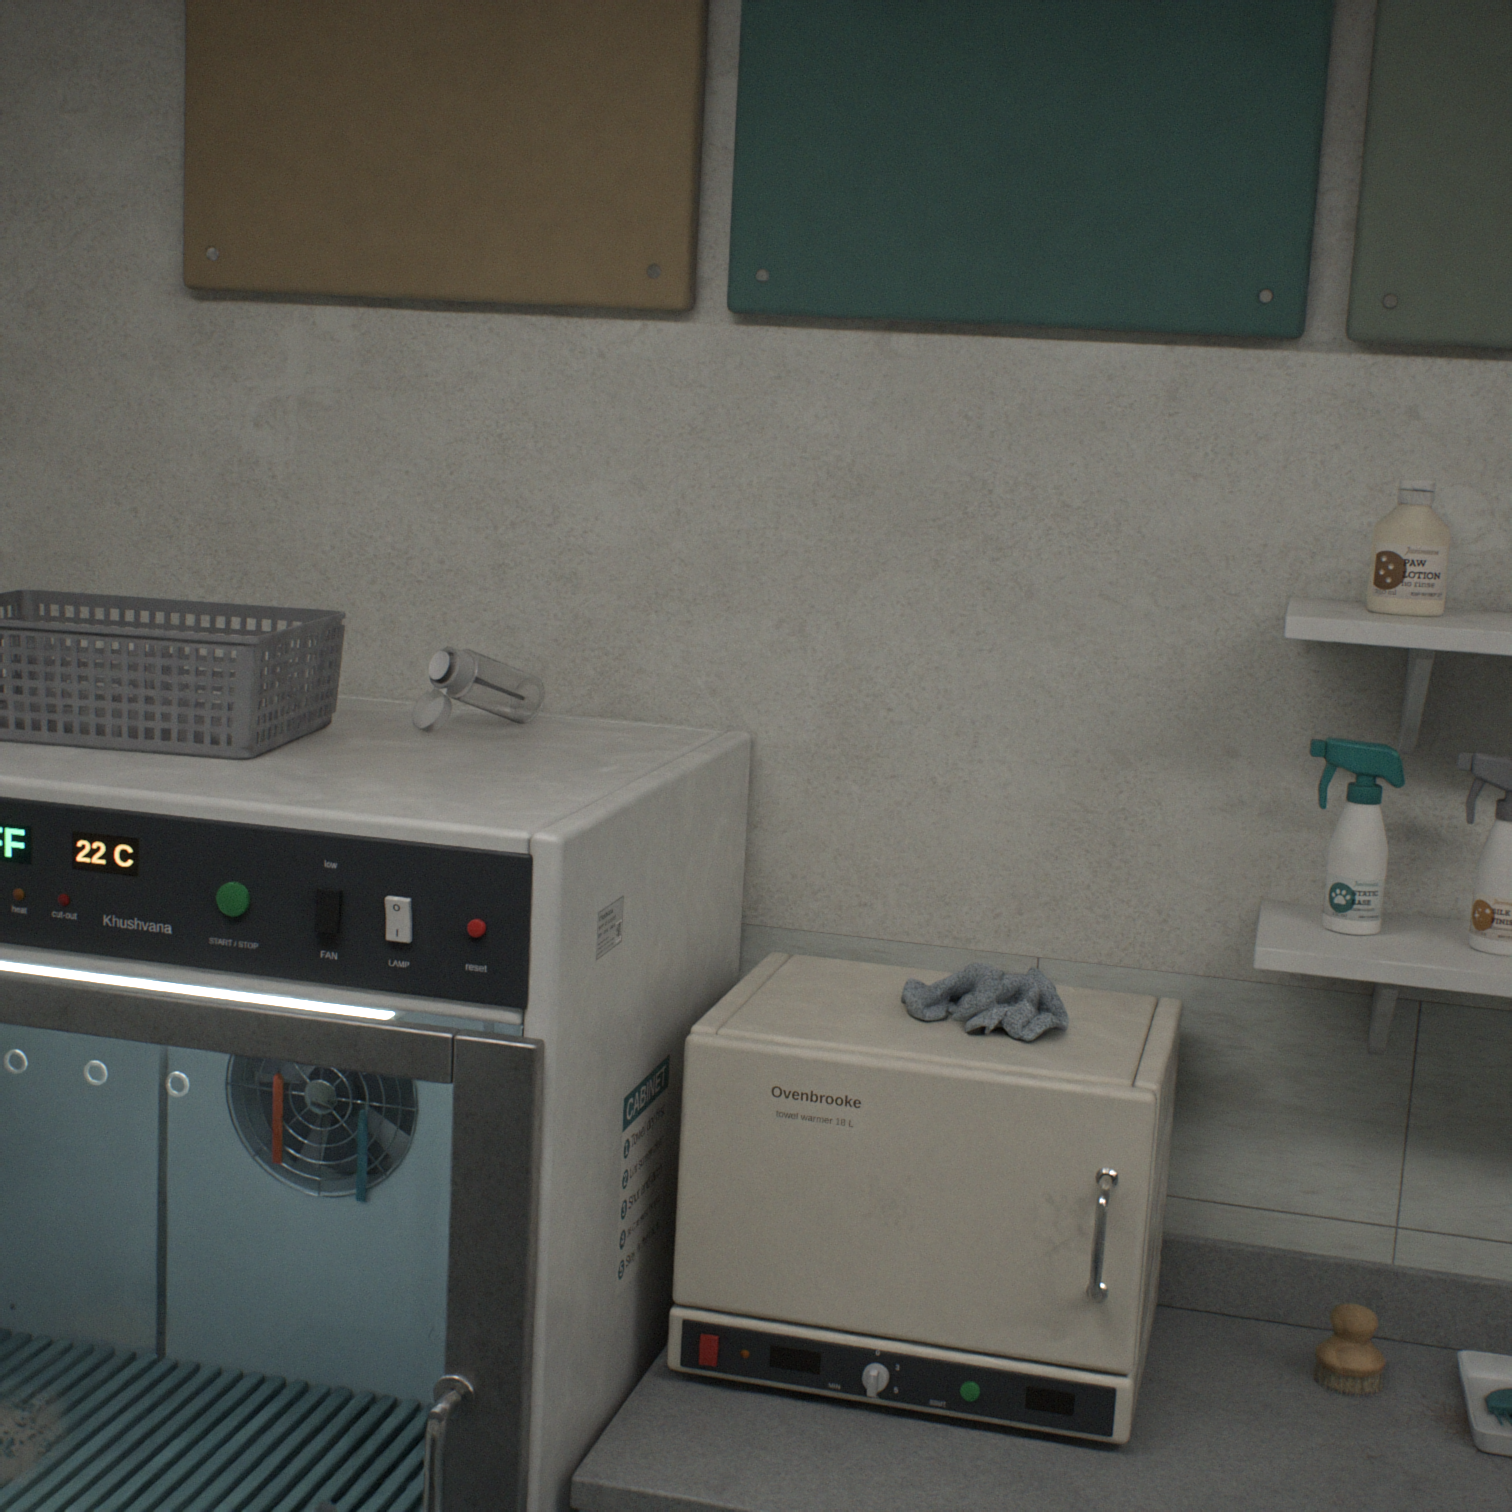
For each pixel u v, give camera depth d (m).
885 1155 2.069
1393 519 2.118
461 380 2.470
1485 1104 2.304
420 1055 1.866
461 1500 1.919
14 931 1.974
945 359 2.331
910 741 2.402
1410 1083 2.320
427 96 2.395
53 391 2.599
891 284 2.299
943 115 2.260
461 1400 1.895
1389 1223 2.348
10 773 1.974
